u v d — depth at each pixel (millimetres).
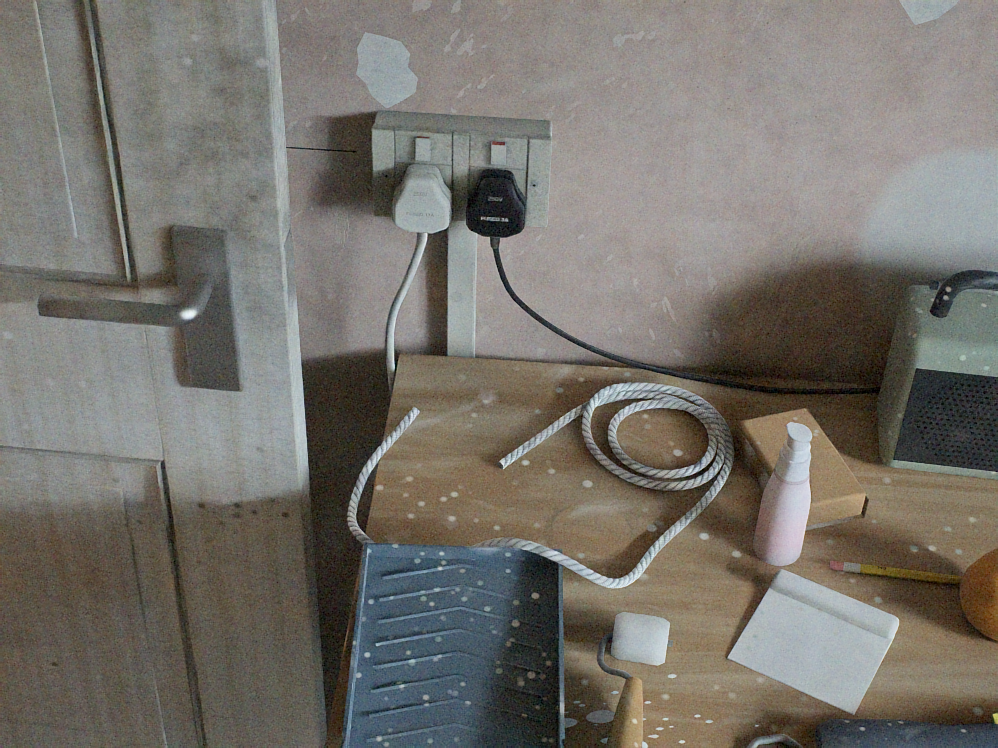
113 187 1175
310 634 1476
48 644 1530
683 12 1246
